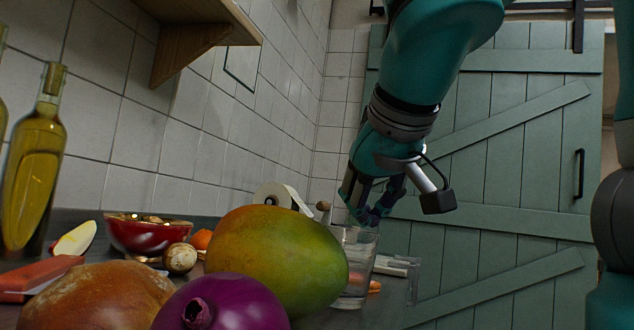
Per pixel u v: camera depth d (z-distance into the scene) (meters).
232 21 0.826
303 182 2.044
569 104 1.763
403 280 0.753
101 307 0.207
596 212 0.314
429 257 1.829
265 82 1.484
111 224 0.542
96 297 0.211
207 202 1.165
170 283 0.265
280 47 1.591
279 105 1.637
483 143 1.845
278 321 0.182
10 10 0.583
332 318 0.408
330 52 2.218
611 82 4.292
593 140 1.710
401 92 0.279
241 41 0.924
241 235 0.335
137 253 0.555
